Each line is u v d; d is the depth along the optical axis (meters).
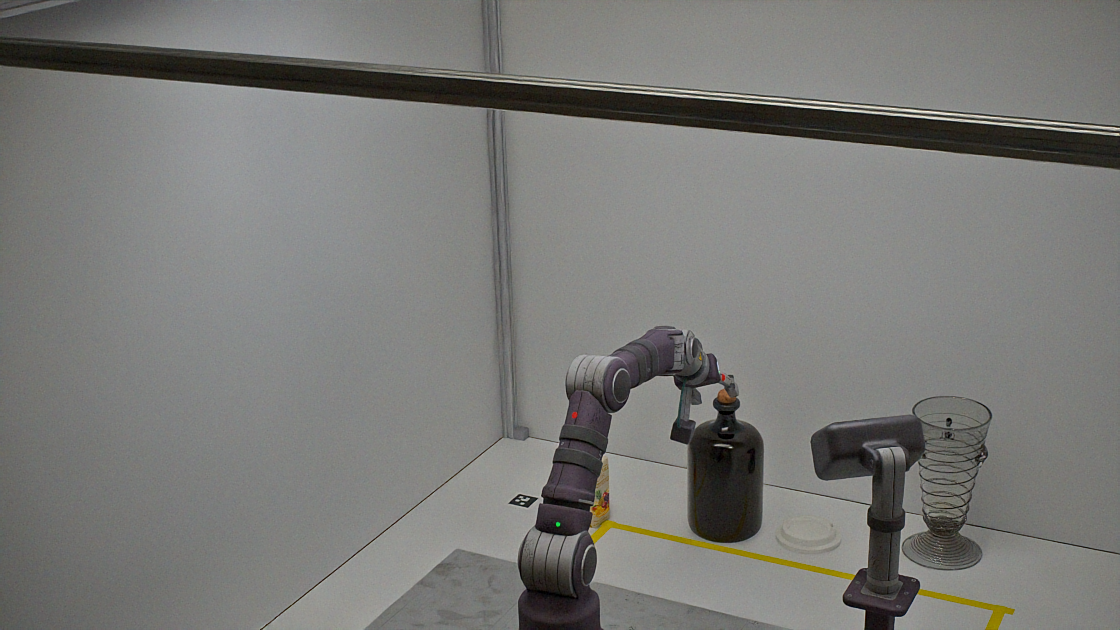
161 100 1.619
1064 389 1.995
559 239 2.286
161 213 1.646
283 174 1.830
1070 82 1.857
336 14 1.877
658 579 2.013
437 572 2.017
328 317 1.958
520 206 2.298
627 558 2.068
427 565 2.064
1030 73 1.877
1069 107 1.868
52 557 1.571
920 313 2.055
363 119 1.964
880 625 1.376
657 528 2.144
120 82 1.560
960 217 1.982
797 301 2.135
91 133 1.534
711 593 1.976
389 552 2.101
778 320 2.159
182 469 1.740
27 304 1.490
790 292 2.136
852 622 1.901
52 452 1.550
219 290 1.754
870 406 2.138
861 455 1.346
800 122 0.876
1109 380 1.962
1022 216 1.943
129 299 1.620
